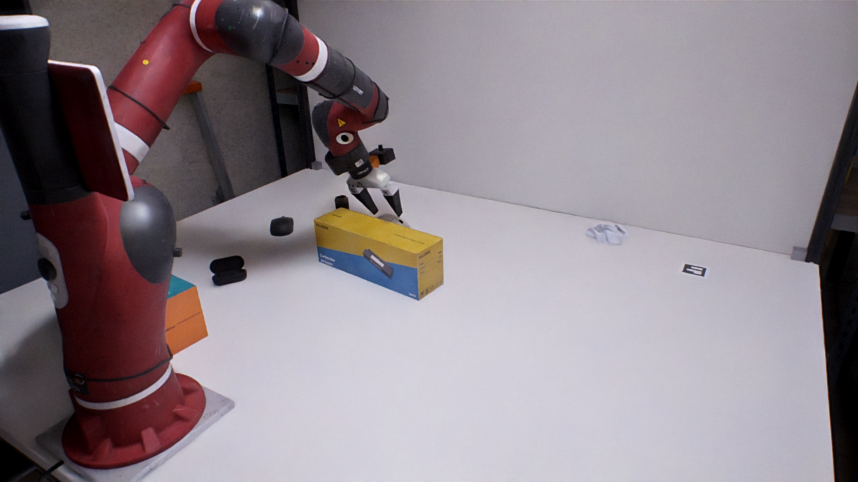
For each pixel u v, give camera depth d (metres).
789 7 1.208
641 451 0.837
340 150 1.388
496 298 1.241
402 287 1.254
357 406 0.938
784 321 1.136
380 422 0.904
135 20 1.832
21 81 0.638
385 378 1.002
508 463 0.822
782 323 1.129
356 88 1.170
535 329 1.130
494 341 1.096
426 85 1.744
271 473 0.815
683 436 0.862
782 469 0.801
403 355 1.062
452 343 1.093
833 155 1.270
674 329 1.119
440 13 1.627
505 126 1.660
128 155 0.935
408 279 1.231
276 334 1.134
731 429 0.873
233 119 2.252
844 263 1.888
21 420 0.926
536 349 1.070
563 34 1.472
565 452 0.839
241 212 1.733
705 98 1.359
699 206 1.464
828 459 0.816
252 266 1.405
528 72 1.560
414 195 1.834
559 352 1.059
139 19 1.843
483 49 1.602
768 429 0.871
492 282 1.305
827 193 1.279
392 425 0.897
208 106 2.139
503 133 1.672
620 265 1.367
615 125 1.494
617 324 1.139
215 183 2.240
